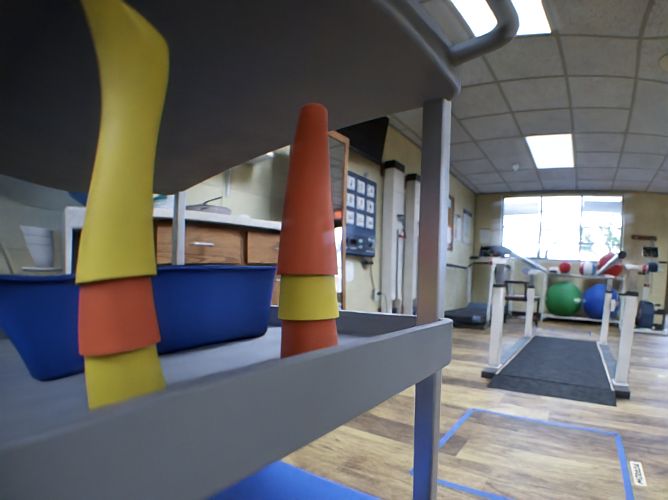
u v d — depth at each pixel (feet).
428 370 1.110
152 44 0.389
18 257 2.740
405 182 12.430
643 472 3.202
